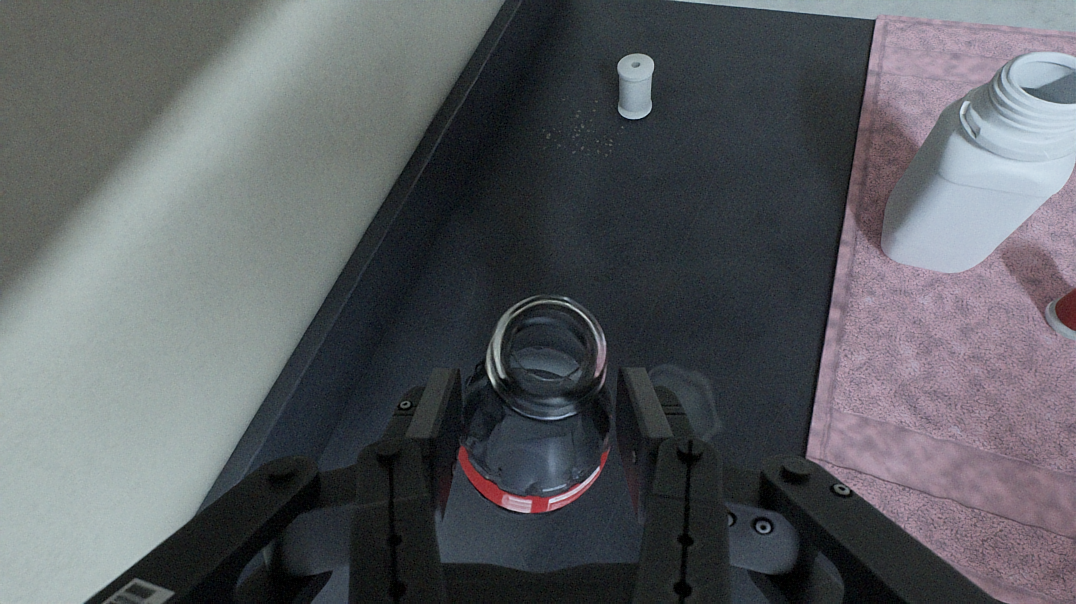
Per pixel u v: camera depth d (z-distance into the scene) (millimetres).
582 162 444
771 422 327
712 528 81
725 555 76
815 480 100
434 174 398
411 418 130
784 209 397
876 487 299
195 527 89
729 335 357
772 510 99
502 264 408
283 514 94
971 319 336
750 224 394
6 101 174
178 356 256
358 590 71
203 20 227
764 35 485
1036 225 359
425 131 402
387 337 391
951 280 349
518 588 78
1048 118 249
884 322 342
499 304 392
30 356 199
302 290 323
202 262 255
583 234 410
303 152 297
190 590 77
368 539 79
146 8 206
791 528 99
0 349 189
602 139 453
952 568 80
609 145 449
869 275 359
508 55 462
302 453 336
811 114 435
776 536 100
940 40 448
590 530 312
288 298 314
